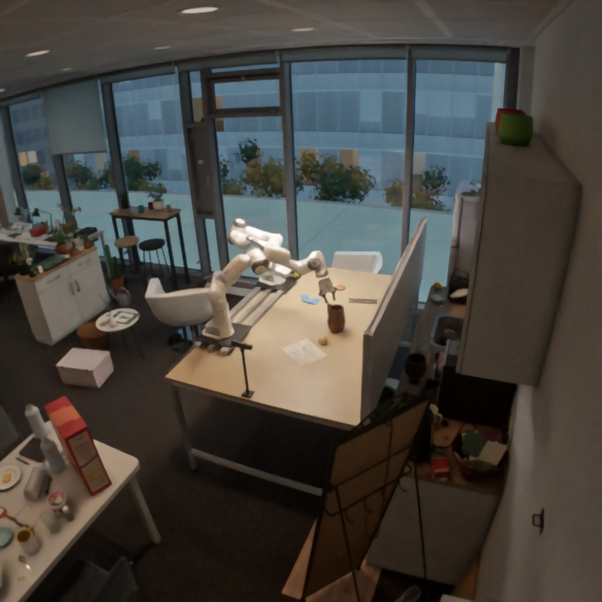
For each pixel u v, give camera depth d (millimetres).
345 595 2228
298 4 1755
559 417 1112
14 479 2034
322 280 3070
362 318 3265
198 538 2576
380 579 2308
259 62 4390
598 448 752
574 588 659
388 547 2256
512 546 1309
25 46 1761
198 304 4211
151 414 3636
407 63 3913
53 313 4522
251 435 3416
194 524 2671
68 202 6569
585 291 1052
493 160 1498
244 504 2824
